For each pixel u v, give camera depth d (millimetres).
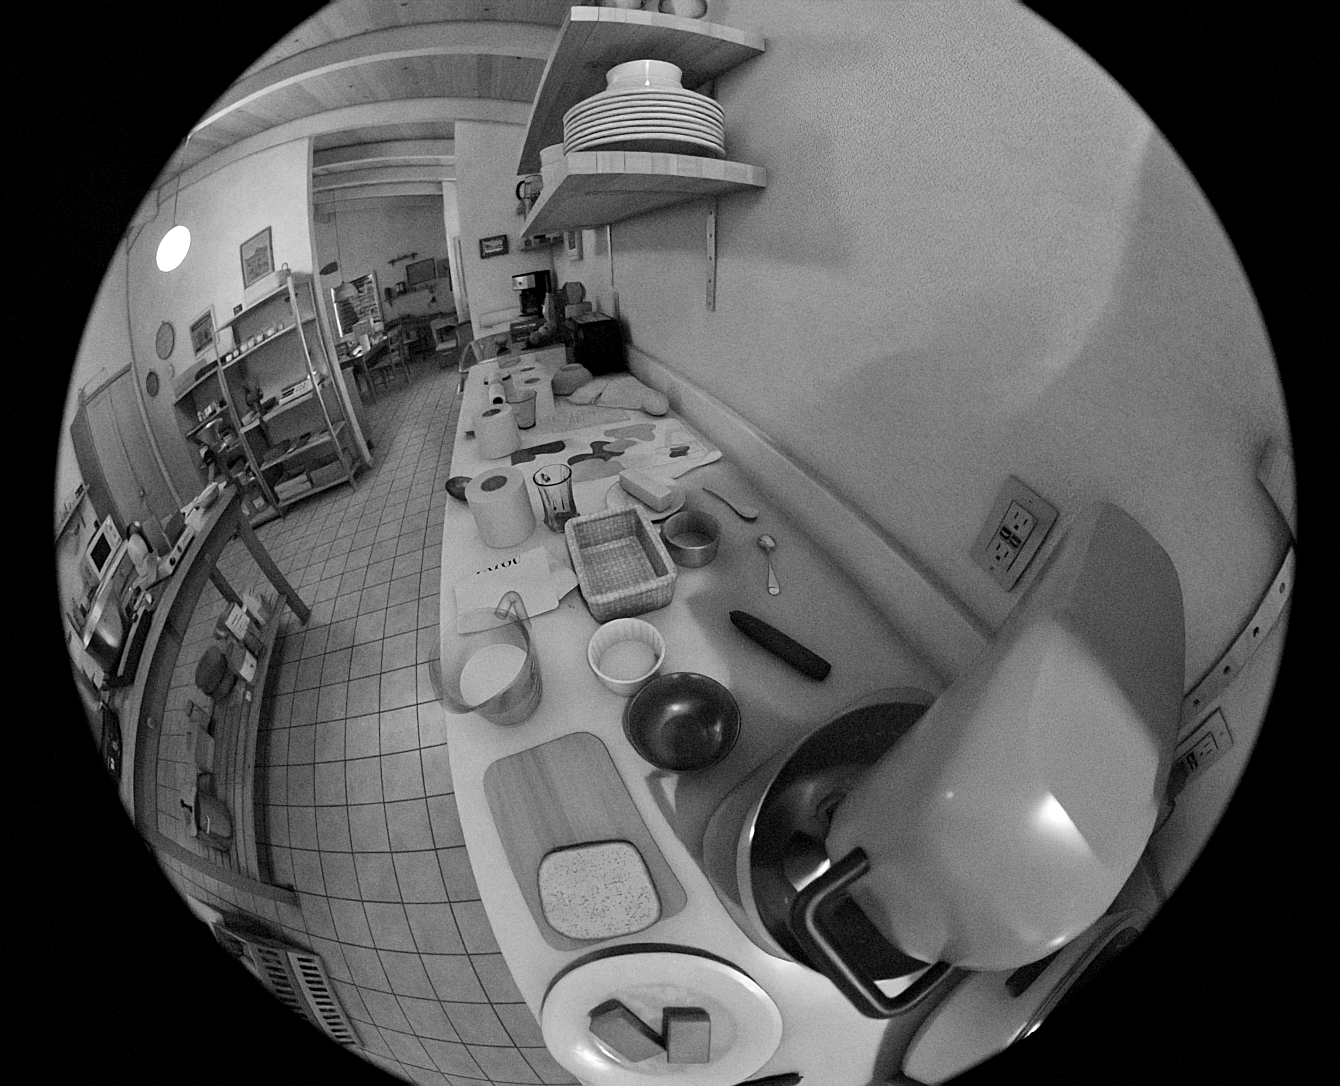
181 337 903
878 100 219
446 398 3894
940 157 212
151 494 892
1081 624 84
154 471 930
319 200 2556
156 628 321
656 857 275
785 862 240
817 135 329
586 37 233
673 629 504
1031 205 158
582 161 359
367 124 1006
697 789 339
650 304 1047
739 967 179
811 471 621
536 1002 130
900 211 299
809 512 628
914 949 55
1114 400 166
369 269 4858
